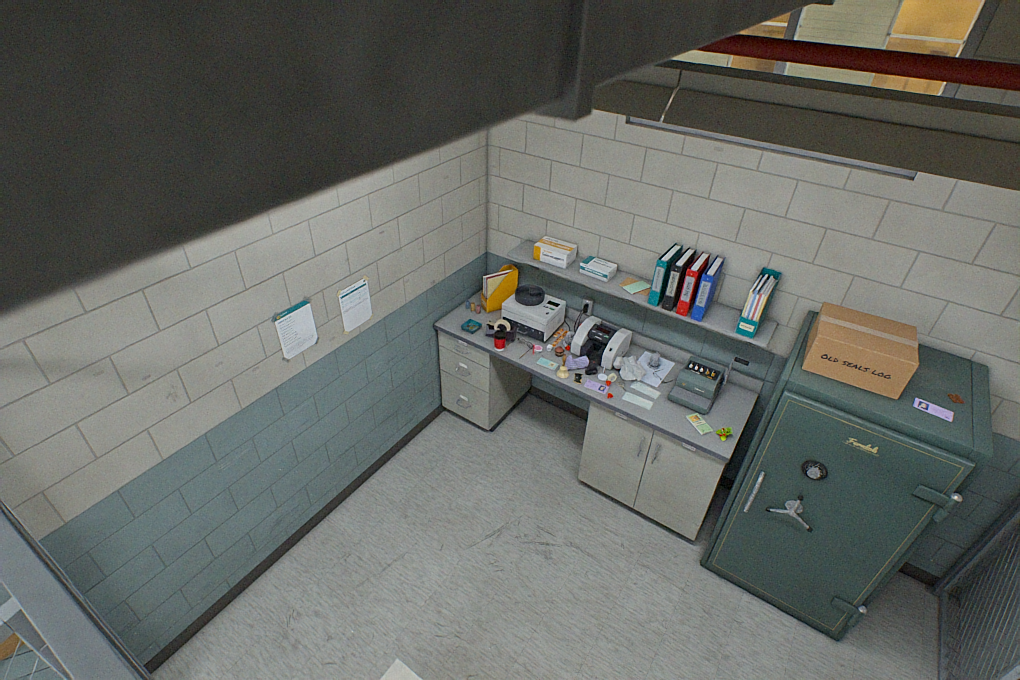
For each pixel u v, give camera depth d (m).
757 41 1.186
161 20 0.173
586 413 4.336
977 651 2.616
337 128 0.244
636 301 3.245
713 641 3.033
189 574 2.813
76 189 0.171
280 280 2.627
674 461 3.205
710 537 3.557
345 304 3.051
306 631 3.025
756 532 2.961
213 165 0.204
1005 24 2.023
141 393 2.249
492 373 3.862
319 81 0.228
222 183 0.209
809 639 3.054
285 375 2.872
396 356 3.632
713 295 3.205
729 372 3.222
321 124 0.236
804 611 3.037
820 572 2.841
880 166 2.506
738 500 2.925
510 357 3.574
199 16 0.182
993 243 2.354
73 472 2.134
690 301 3.048
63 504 2.146
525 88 0.355
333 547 3.437
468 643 2.994
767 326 3.037
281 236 2.542
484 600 3.188
